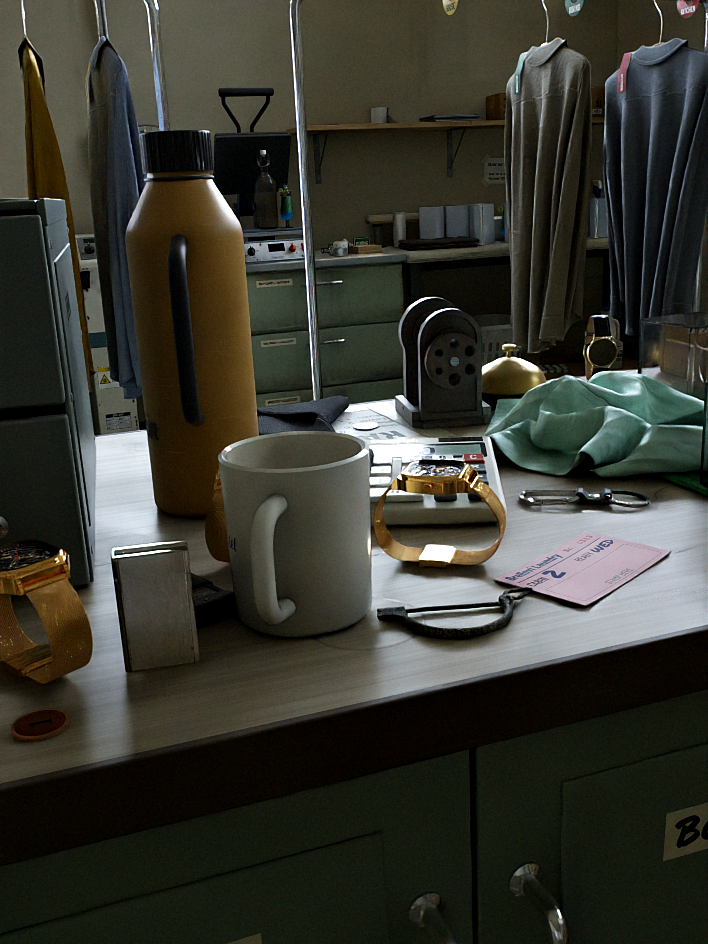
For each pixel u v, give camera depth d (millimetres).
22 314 515
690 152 2403
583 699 470
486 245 4254
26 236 505
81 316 2052
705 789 549
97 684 462
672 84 2460
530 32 4584
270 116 4279
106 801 398
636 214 2662
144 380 680
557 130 2378
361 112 4411
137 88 4068
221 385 669
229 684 456
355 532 494
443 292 4771
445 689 442
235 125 4037
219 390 669
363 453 493
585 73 2220
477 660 467
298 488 471
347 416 979
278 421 941
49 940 433
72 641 449
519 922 530
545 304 2451
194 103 4159
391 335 4083
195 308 649
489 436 785
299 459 545
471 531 641
